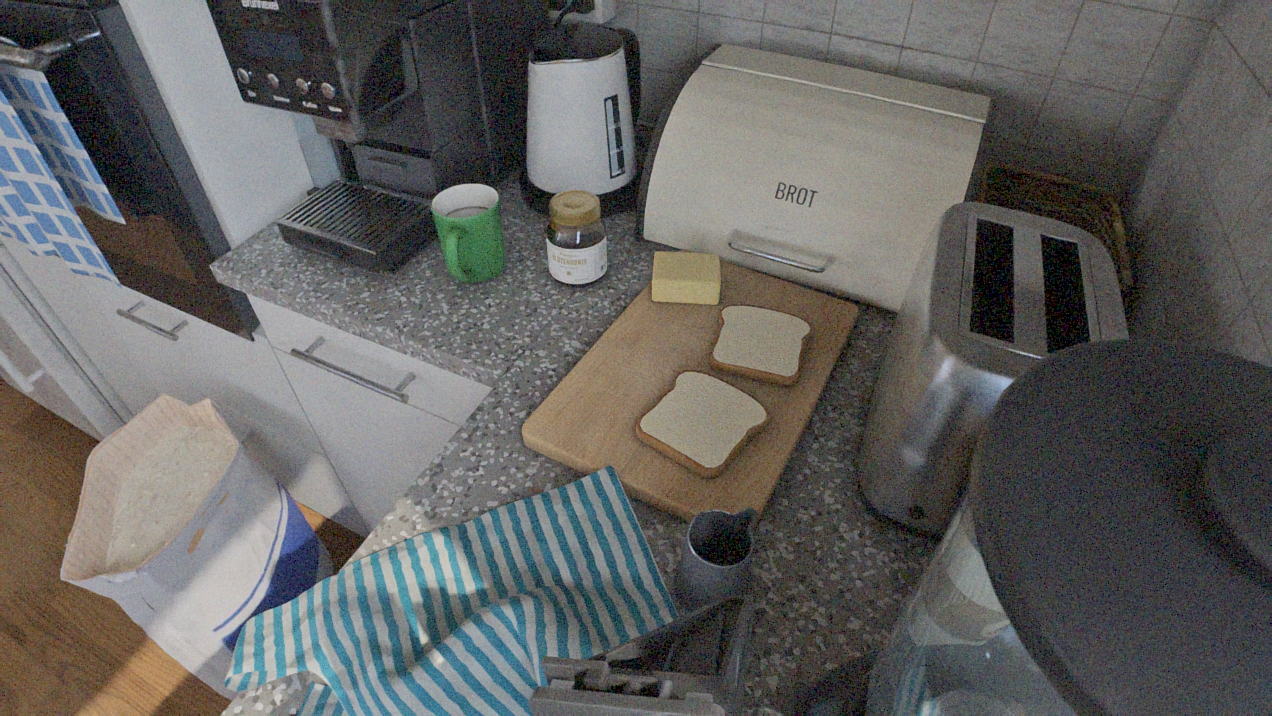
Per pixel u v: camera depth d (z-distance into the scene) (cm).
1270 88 52.7
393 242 79.2
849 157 73.7
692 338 70.6
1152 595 13.2
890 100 77.2
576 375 66.7
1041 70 80.5
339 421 104.9
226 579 104.8
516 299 78.4
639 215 84.0
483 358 71.3
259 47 65.5
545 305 77.6
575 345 72.7
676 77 104.1
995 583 14.6
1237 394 17.4
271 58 65.9
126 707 126.6
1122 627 12.8
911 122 74.0
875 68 89.9
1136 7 71.4
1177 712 11.5
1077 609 13.1
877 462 53.9
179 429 116.7
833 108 76.7
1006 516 14.8
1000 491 15.4
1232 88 60.2
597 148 85.0
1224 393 17.5
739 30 94.8
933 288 49.6
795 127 76.3
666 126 80.7
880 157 72.7
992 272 59.5
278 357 99.9
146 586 93.8
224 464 112.0
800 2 88.5
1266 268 46.4
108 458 106.6
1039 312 47.5
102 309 125.5
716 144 78.5
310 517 161.1
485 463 61.4
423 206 84.0
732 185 78.1
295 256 85.2
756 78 81.8
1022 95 83.4
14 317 136.1
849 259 75.2
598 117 82.6
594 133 83.6
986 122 73.2
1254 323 46.0
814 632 49.7
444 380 81.6
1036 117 84.4
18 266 133.9
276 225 90.7
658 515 57.5
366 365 88.3
